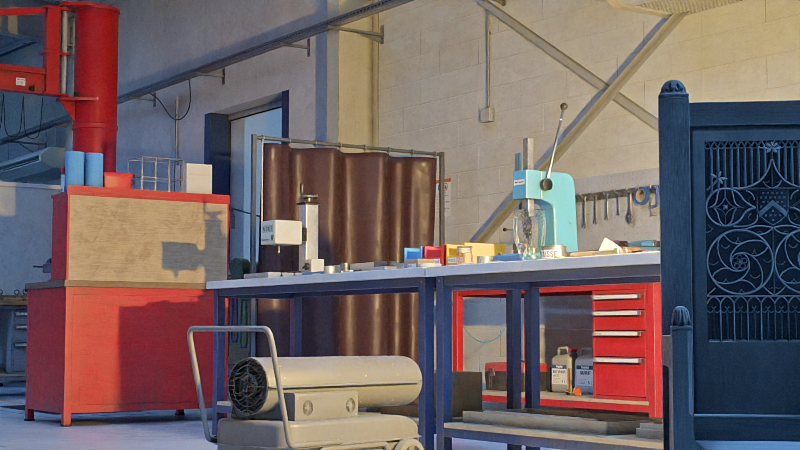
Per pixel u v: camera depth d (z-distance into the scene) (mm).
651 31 8675
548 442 5113
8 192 12777
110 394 8411
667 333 2644
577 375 8269
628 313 7468
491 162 9989
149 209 8639
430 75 10682
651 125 8566
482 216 10048
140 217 8600
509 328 6098
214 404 7404
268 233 7356
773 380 2620
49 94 12869
